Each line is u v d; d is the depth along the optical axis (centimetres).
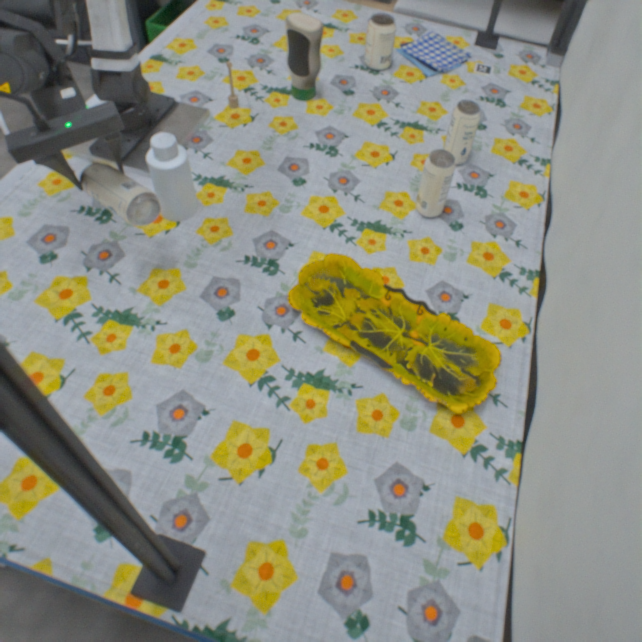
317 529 66.9
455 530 68.3
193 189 94.7
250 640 59.3
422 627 61.5
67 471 33.0
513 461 74.6
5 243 89.8
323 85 126.9
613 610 41.7
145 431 72.5
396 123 120.3
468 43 145.5
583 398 59.0
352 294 88.5
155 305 85.0
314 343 83.3
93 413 73.4
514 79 136.3
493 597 64.0
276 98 122.0
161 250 91.9
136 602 60.5
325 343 83.5
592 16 120.0
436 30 148.4
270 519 67.1
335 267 90.5
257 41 136.4
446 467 73.2
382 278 88.8
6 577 120.3
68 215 94.9
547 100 131.7
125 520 44.7
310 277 88.7
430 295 91.2
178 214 94.9
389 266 94.3
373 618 61.6
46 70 67.4
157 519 65.9
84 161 103.7
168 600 59.9
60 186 99.0
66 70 71.7
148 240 93.0
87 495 36.3
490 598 63.9
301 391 78.2
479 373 81.4
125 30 94.8
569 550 51.6
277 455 72.1
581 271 73.9
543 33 187.3
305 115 119.1
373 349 82.4
